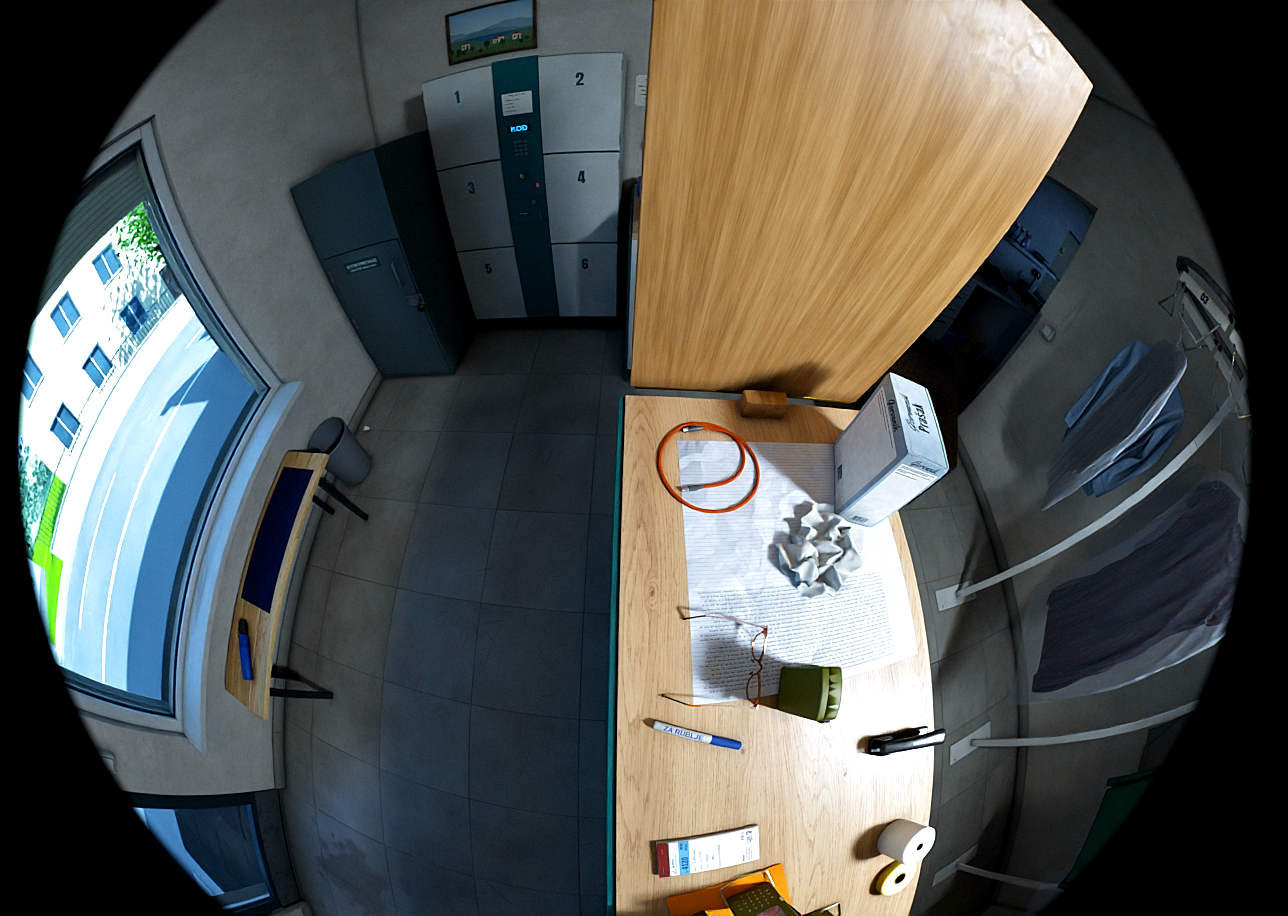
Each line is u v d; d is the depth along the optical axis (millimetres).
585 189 1471
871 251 386
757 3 118
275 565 854
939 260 361
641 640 483
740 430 711
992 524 1505
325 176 833
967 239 306
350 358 1655
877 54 131
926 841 172
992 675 1015
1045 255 1751
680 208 372
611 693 439
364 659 1084
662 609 511
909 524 1575
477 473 1656
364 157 833
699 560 557
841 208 334
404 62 842
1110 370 496
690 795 343
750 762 371
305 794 570
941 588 1355
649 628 493
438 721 999
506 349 2174
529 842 736
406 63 854
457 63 957
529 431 1811
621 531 582
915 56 111
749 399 694
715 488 633
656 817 321
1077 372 822
